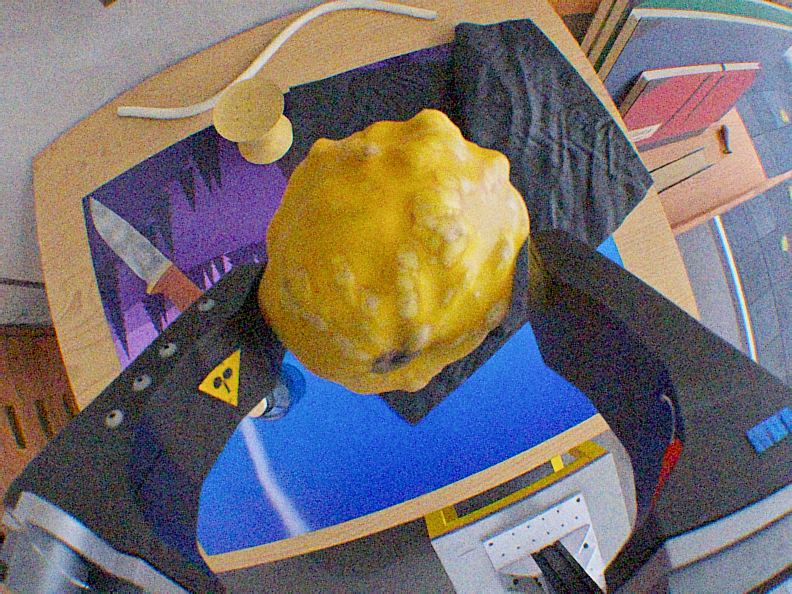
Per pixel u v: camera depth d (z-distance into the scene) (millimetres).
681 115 698
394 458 369
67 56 273
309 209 82
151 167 373
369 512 365
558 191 385
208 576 57
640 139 766
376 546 1119
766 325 1214
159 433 70
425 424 372
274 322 88
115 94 377
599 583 671
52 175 368
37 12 192
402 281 75
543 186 383
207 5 324
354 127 381
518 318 367
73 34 252
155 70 380
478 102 369
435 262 76
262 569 1099
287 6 381
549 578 565
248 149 362
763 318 1214
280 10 383
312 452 366
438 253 76
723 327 1201
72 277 365
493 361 377
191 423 79
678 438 50
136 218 370
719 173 871
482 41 379
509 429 374
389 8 385
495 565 657
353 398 370
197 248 371
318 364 86
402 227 75
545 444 376
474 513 710
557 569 579
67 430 63
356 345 80
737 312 1206
